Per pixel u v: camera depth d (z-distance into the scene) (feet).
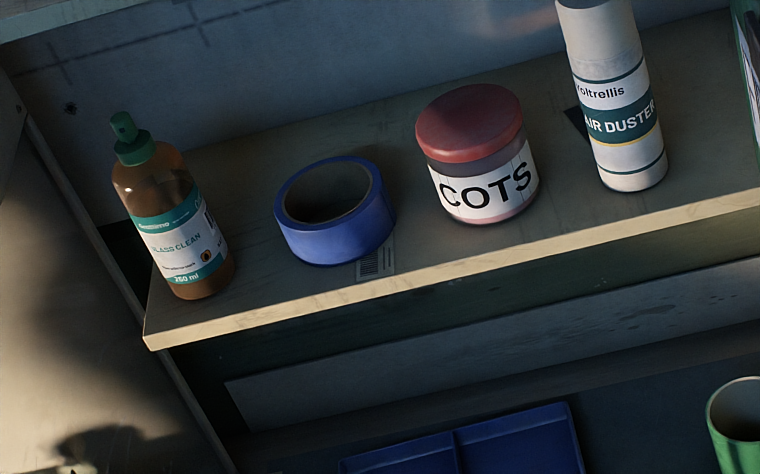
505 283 4.679
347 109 4.191
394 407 4.987
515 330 4.793
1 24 3.078
